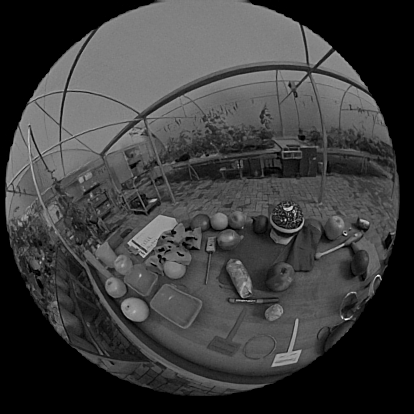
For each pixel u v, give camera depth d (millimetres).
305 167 2138
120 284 295
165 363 64
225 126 3289
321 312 93
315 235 279
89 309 556
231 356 98
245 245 414
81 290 899
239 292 251
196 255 439
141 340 118
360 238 149
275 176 2695
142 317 201
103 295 231
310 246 280
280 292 220
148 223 740
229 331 171
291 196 1837
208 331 182
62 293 303
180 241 451
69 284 586
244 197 2287
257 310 202
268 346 93
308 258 250
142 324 203
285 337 95
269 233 422
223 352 114
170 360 77
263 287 255
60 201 993
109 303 212
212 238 475
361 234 147
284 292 214
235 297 259
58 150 1772
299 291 192
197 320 218
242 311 214
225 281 313
